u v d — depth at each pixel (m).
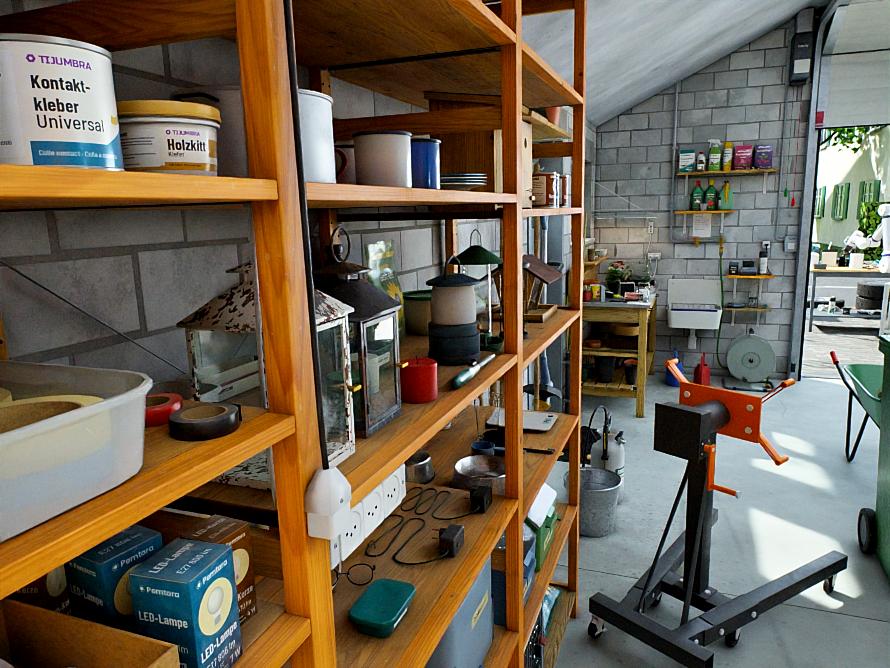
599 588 2.632
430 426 0.961
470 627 1.353
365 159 0.893
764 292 5.577
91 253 0.990
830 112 5.099
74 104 0.420
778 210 5.400
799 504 3.319
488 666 1.447
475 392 1.153
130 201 0.505
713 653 2.023
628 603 2.287
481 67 1.511
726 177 5.510
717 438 4.282
